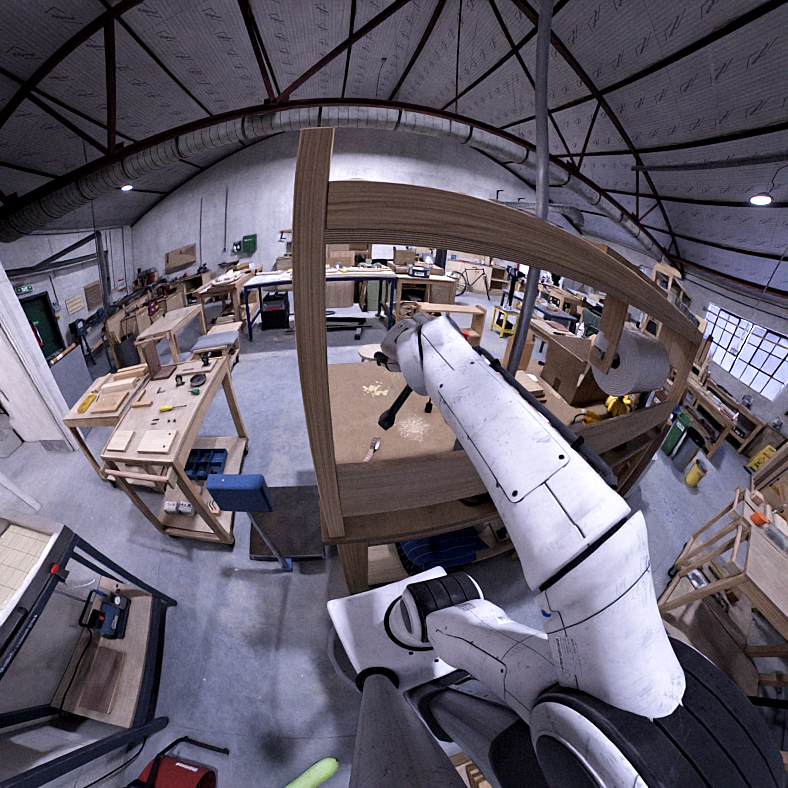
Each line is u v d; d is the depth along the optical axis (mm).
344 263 4698
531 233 284
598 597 65
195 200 4216
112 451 730
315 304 297
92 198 981
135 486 1380
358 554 736
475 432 194
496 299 6989
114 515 1066
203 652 604
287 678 641
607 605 59
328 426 402
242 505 795
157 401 1088
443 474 534
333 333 3968
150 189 2798
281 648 801
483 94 2159
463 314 5265
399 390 1164
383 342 524
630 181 2148
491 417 192
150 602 602
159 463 776
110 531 939
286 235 5746
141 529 1105
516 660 109
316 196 223
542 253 303
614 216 2520
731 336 1979
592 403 1189
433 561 995
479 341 2612
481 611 227
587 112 1338
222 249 5426
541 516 122
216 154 3331
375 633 407
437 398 254
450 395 235
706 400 1833
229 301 5740
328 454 436
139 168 1072
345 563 768
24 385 701
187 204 4180
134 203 2791
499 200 5680
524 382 1181
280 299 3768
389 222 258
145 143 813
